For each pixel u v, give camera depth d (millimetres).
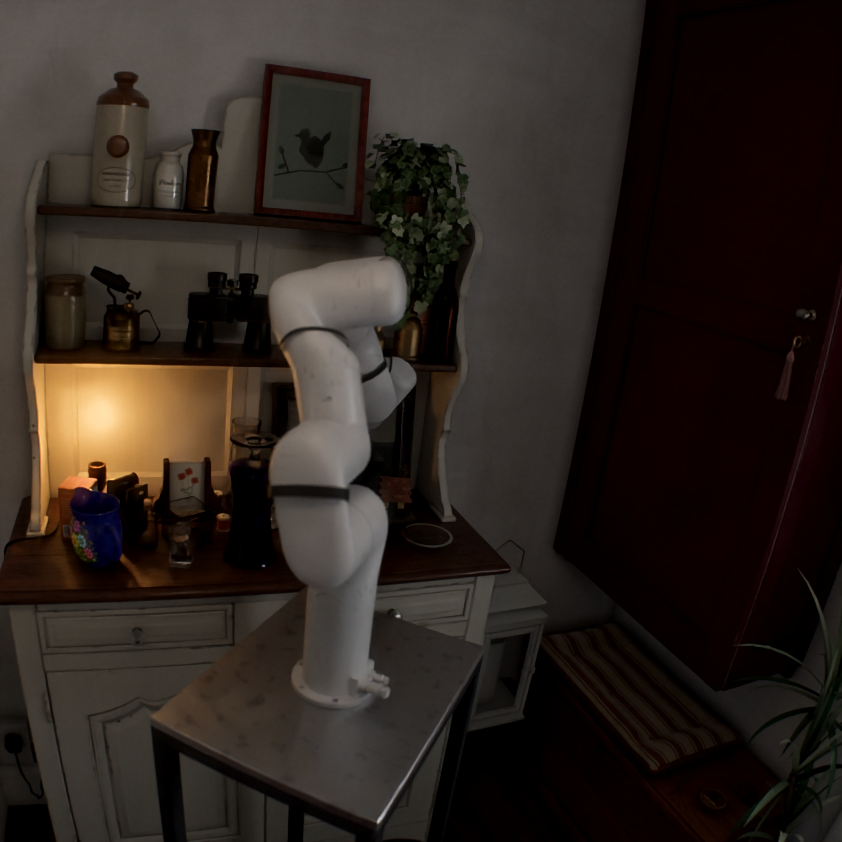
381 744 893
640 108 1701
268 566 1344
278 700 949
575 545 1999
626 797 1675
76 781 1281
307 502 801
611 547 1860
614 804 1718
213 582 1258
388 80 1490
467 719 1169
